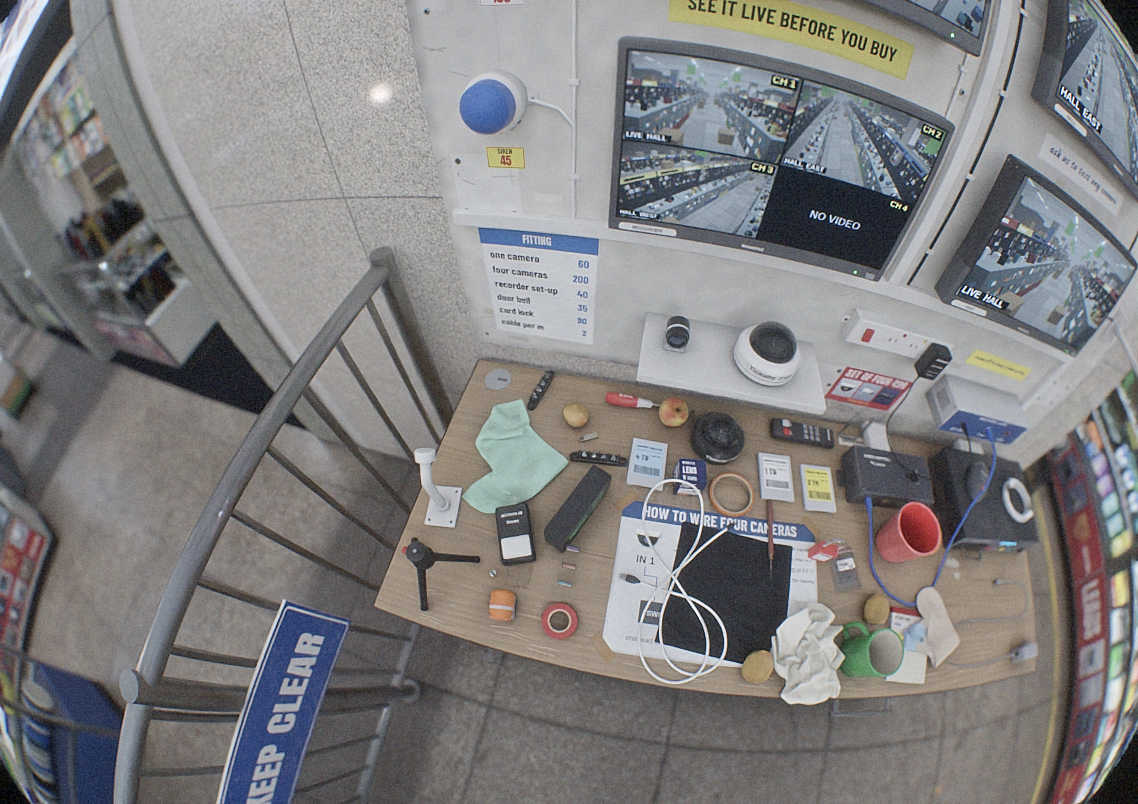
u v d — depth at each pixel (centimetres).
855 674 48.3
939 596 55.8
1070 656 76.9
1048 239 29.4
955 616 52.9
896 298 52.6
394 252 76.3
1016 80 21.2
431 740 104.2
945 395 60.4
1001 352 52.4
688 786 93.4
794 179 40.2
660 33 36.4
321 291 91.2
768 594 61.2
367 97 50.6
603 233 59.5
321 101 51.6
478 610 61.9
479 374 91.9
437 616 61.1
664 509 71.8
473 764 100.0
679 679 54.3
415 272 79.6
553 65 42.3
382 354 107.2
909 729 90.2
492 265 71.6
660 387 90.6
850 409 79.8
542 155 52.9
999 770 60.9
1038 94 18.5
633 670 55.6
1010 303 39.3
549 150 52.0
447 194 61.3
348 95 50.5
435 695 113.6
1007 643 45.9
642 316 73.0
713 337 67.6
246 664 47.0
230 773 36.5
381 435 154.5
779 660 52.8
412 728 106.3
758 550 66.0
